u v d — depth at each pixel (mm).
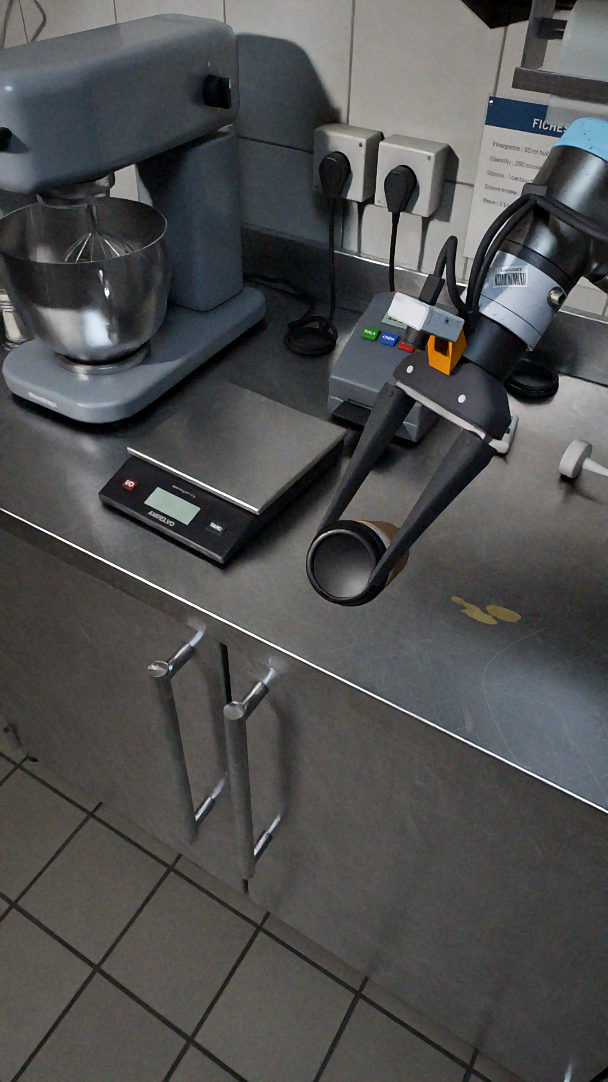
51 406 951
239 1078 1204
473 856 776
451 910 878
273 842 1047
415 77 957
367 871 938
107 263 837
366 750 763
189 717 946
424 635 717
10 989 1288
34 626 1039
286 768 886
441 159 978
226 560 774
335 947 1172
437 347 512
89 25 1159
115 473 851
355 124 1033
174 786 945
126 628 889
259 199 1184
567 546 810
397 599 750
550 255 485
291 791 916
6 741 1634
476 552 800
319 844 967
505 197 982
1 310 1114
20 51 774
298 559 788
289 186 1143
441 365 516
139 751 1114
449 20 900
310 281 1203
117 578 788
